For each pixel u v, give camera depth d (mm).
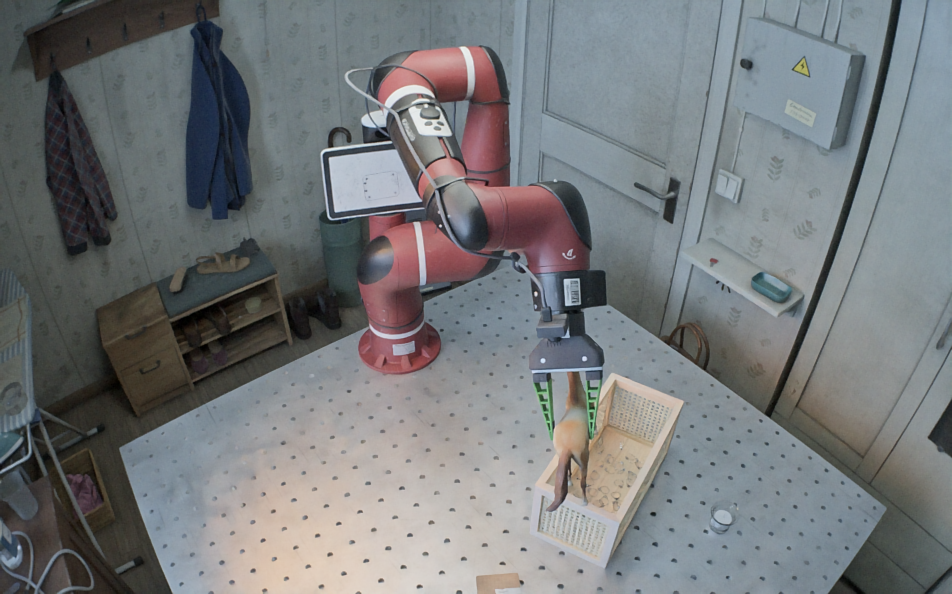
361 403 1401
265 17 2081
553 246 805
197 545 1071
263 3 2034
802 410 1843
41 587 901
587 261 830
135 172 2087
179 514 1119
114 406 2419
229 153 2228
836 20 1181
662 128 1823
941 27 982
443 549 1126
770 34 1259
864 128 1273
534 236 796
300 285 3016
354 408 1384
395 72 931
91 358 2363
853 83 1197
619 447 1326
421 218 3004
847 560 1110
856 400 1652
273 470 1233
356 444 1305
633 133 1928
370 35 2454
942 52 1014
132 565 1821
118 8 1605
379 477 1243
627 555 1132
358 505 1187
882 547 1720
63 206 1849
